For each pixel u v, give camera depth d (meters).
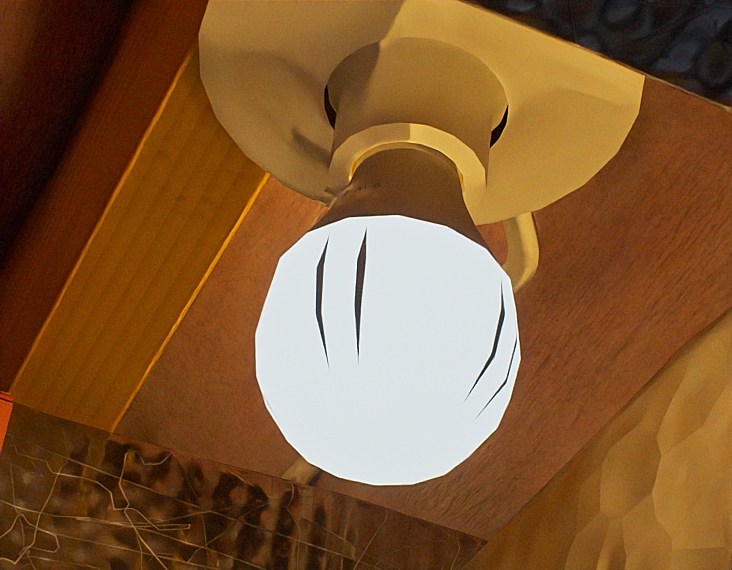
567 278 0.743
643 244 0.730
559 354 0.772
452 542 0.705
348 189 0.512
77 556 0.653
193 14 0.594
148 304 0.659
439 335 0.468
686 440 0.510
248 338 0.826
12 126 0.768
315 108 0.558
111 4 0.747
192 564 0.666
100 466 0.675
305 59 0.547
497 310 0.481
